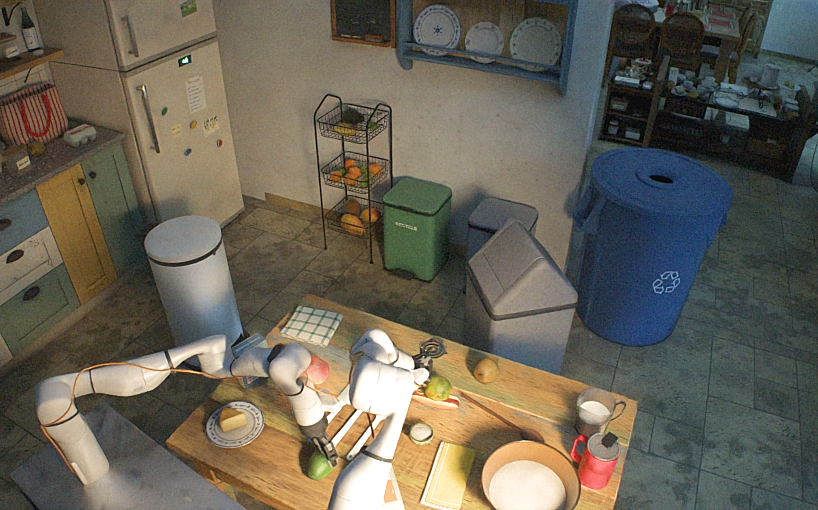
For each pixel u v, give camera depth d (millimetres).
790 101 4673
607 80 6523
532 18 2714
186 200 3450
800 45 7672
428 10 2905
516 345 2420
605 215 2735
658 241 2624
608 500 1480
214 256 2580
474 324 2559
